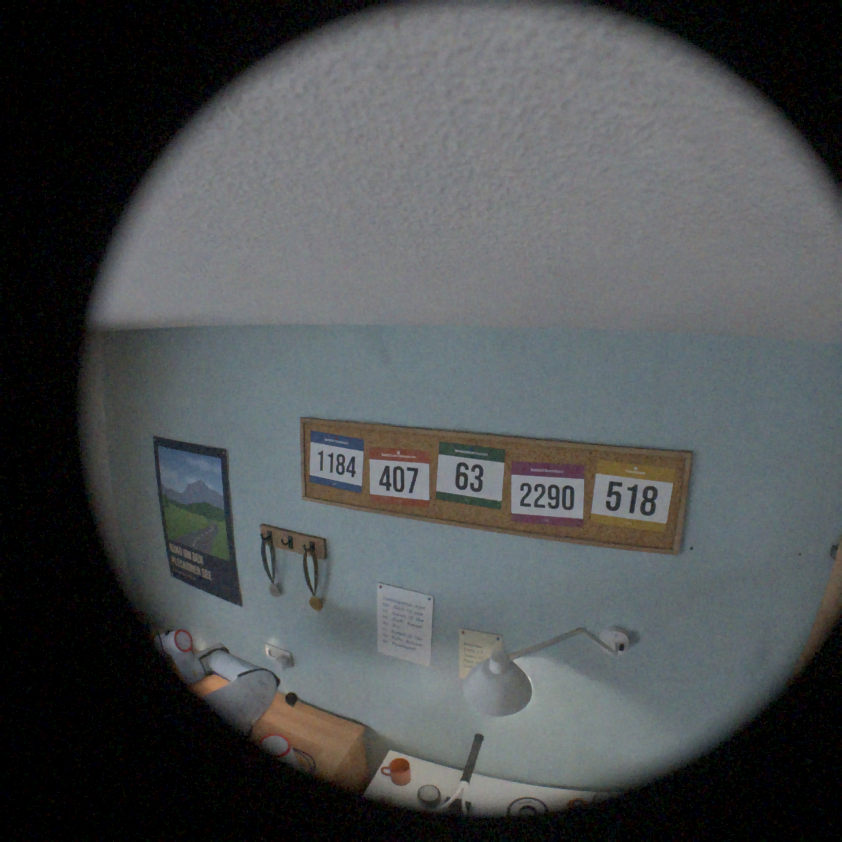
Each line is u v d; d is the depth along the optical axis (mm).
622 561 1017
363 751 1290
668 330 908
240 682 787
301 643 1332
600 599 1041
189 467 1381
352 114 156
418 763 1222
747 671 952
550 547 1063
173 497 1428
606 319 791
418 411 1122
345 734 1233
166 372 1380
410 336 1107
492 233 315
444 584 1154
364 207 267
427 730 1235
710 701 985
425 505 1133
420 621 1183
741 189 199
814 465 875
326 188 234
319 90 137
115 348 1473
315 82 131
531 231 306
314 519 1252
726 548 947
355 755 1225
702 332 894
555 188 227
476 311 770
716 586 960
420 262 417
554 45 112
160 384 1395
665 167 189
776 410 890
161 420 1412
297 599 1310
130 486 1523
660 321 768
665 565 990
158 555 1516
